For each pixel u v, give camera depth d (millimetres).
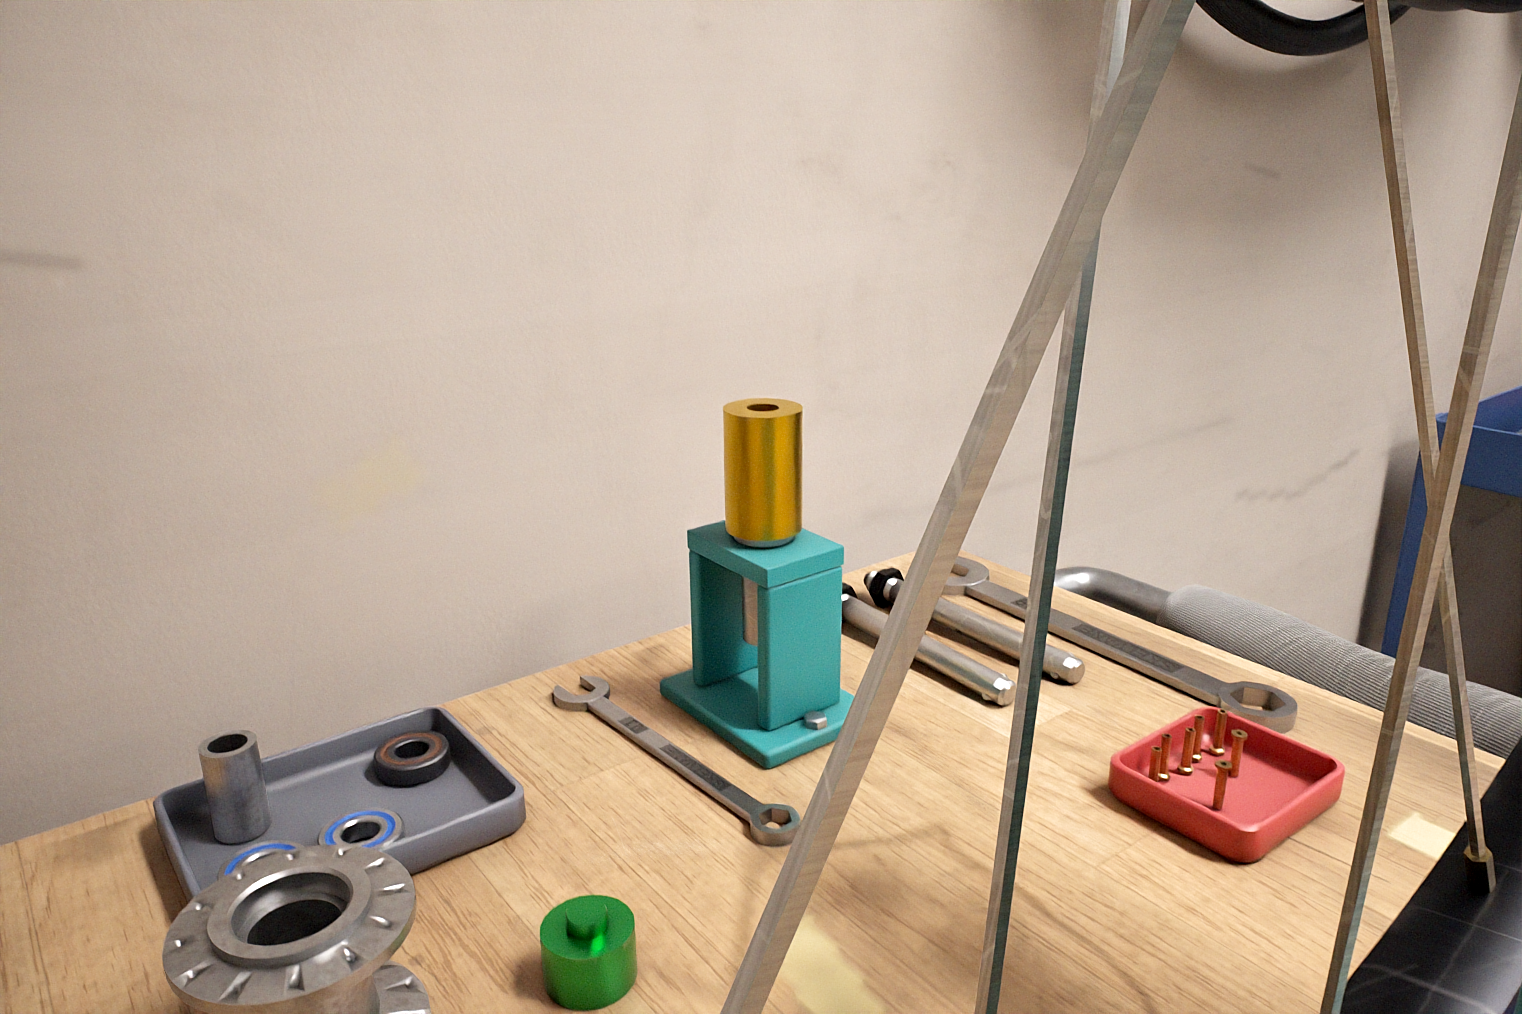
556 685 501
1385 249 1018
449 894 373
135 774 464
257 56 424
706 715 470
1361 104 928
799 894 61
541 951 327
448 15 463
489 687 557
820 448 653
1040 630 101
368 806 416
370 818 394
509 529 542
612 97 517
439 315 493
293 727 500
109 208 407
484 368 512
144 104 406
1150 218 791
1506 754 488
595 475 564
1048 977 335
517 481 538
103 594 439
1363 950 344
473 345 506
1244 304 896
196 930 288
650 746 453
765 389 617
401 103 460
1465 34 1007
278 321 453
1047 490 99
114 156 404
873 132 617
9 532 414
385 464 495
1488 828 194
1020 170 697
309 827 404
